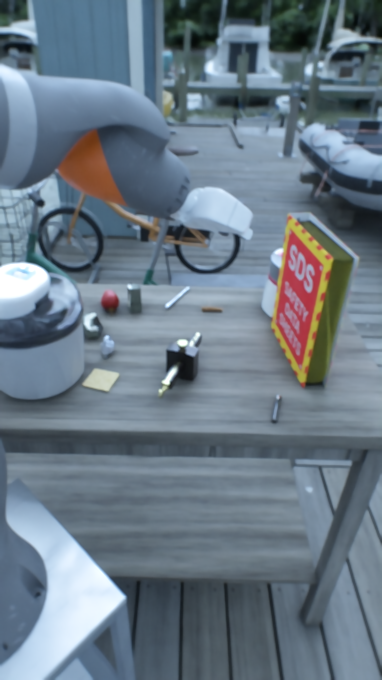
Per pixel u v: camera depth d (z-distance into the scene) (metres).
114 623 0.791
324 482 1.826
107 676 1.062
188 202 0.761
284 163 6.610
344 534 1.092
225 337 1.138
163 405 0.921
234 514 1.410
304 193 5.312
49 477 1.512
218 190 0.683
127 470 1.544
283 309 1.075
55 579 0.791
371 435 0.865
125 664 0.893
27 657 0.691
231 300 1.301
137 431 0.861
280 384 0.986
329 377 1.011
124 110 0.568
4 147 0.474
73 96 0.527
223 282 2.045
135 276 3.347
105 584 0.786
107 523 1.374
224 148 7.447
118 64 3.228
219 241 3.971
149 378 0.993
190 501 1.446
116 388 0.962
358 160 3.720
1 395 0.935
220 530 1.363
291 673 1.262
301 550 1.316
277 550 1.314
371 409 0.926
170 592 1.438
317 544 1.589
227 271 3.457
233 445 0.879
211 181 5.669
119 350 1.080
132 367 1.025
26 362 0.851
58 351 0.871
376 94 8.678
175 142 7.787
